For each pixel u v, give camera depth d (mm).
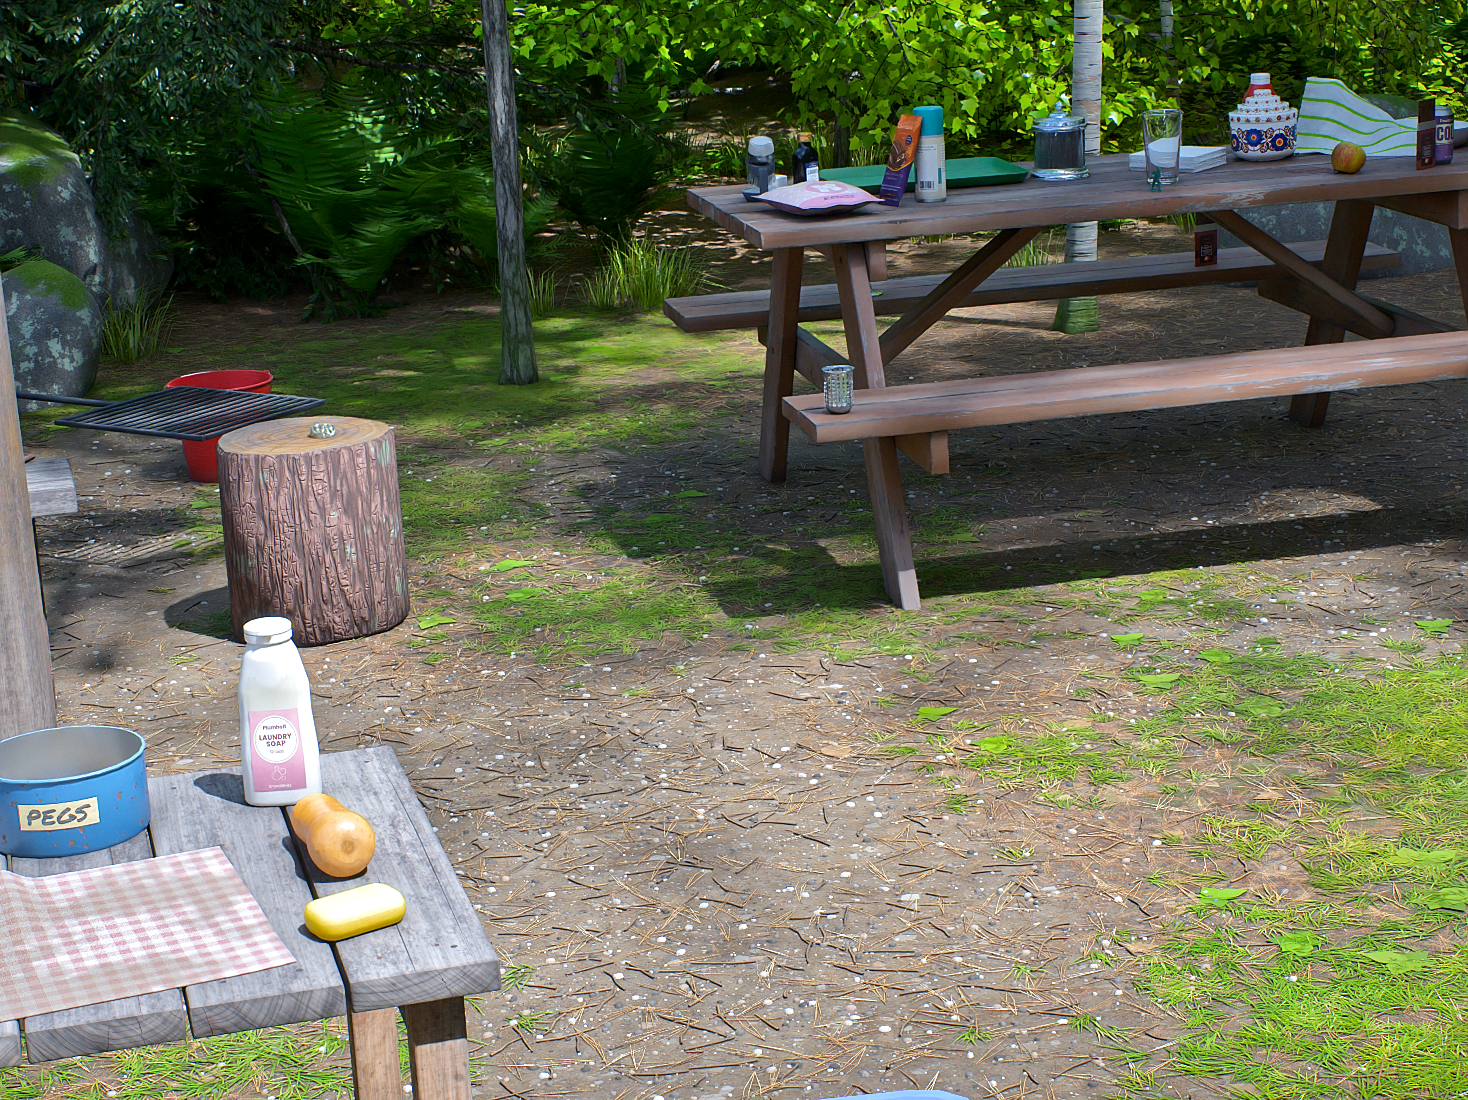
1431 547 5944
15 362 8109
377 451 5660
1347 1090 3528
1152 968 3923
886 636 5521
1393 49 10380
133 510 6874
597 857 4446
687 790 4724
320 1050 3804
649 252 9562
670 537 6354
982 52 9439
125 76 9126
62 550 6528
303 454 5572
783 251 6410
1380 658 5227
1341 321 6732
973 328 8598
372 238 9119
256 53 8858
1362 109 6471
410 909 2373
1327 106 6479
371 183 9462
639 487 6828
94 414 6375
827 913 4178
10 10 9067
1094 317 8437
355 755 2769
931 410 5507
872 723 5020
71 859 2530
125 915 2391
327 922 2304
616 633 5640
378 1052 2795
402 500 6835
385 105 10163
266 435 5748
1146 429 7151
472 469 7108
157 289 9298
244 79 9556
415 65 9770
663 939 4113
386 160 9474
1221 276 6899
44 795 2519
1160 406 5586
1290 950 3955
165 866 2497
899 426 5478
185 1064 3787
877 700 5140
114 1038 2191
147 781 2726
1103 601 5677
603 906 4251
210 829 2587
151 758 5040
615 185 9883
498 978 2264
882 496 5763
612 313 9171
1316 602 5597
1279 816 4469
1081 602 5683
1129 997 3835
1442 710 4923
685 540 6314
